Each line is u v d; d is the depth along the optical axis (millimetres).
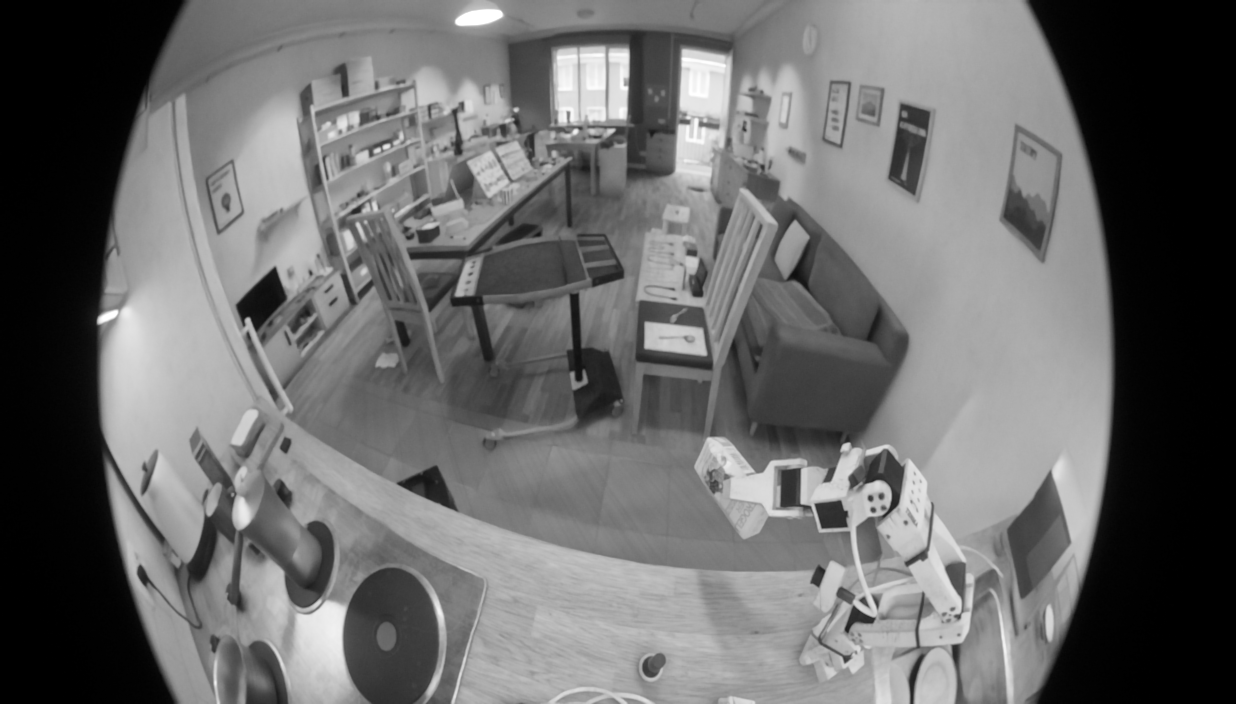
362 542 364
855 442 1527
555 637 324
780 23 2400
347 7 1423
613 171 4577
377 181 3017
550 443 1655
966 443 641
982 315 580
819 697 232
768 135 3271
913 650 299
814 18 1662
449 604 332
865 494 170
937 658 244
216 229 965
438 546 391
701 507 1396
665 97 5619
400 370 2027
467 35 3900
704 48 4867
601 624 338
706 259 3248
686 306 1697
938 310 875
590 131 5532
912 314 1079
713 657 300
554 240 1626
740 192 1311
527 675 289
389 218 1281
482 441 1646
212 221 899
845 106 1514
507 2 3119
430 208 2157
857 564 166
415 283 1567
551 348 2198
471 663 289
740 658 294
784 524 1292
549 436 1686
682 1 3224
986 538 258
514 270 1394
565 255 1494
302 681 181
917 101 794
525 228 2530
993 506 420
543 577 378
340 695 199
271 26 736
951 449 732
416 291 1586
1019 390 358
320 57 1579
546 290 1212
